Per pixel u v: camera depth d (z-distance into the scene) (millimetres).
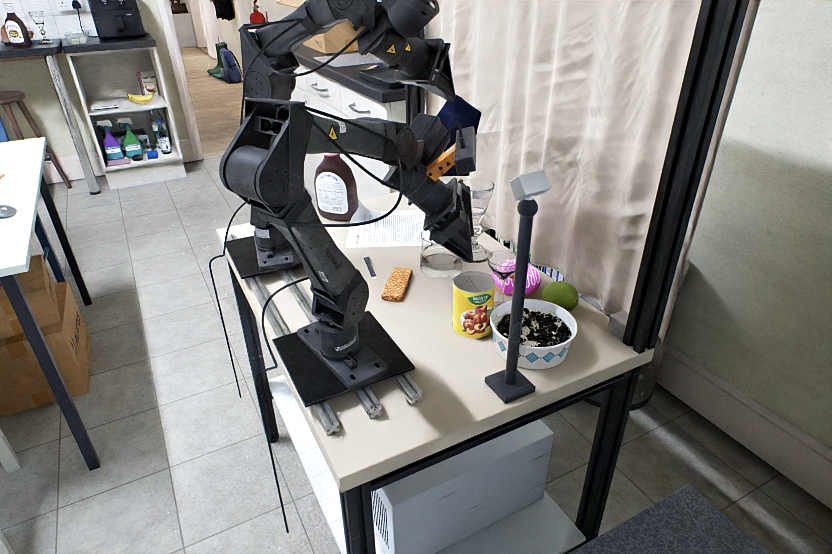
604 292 1071
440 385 902
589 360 951
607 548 494
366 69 2371
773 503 1573
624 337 983
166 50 3867
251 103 694
